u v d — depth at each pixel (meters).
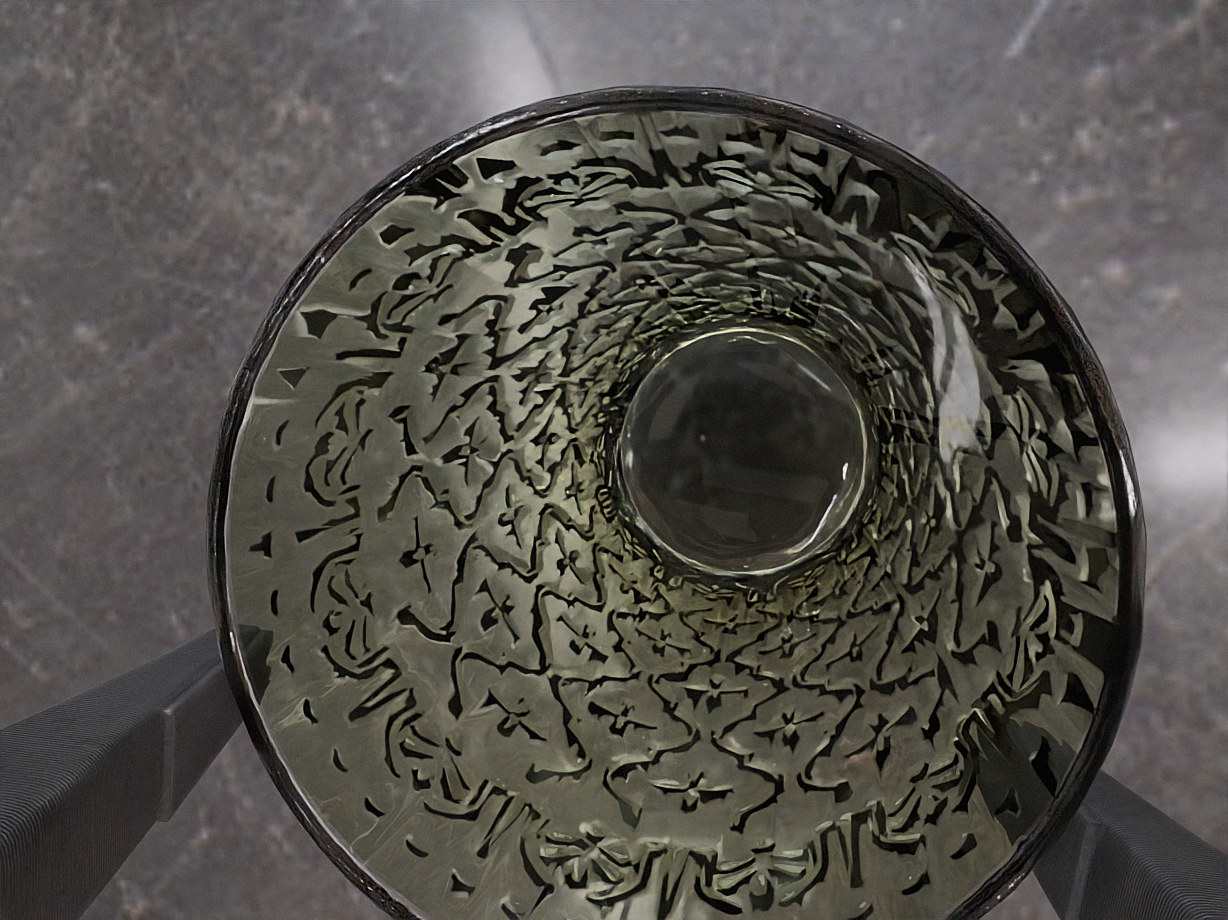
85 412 0.264
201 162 0.252
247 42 0.247
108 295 0.260
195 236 0.254
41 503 0.269
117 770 0.086
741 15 0.225
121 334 0.260
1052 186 0.217
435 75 0.239
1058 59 0.214
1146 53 0.211
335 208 0.247
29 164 0.261
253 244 0.251
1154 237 0.214
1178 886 0.083
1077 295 0.218
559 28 0.233
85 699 0.093
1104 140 0.214
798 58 0.224
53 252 0.262
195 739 0.100
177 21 0.250
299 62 0.245
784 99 0.225
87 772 0.082
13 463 0.270
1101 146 0.214
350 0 0.241
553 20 0.233
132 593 0.267
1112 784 0.102
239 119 0.249
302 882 0.265
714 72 0.227
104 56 0.254
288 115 0.247
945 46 0.218
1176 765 0.223
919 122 0.220
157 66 0.252
